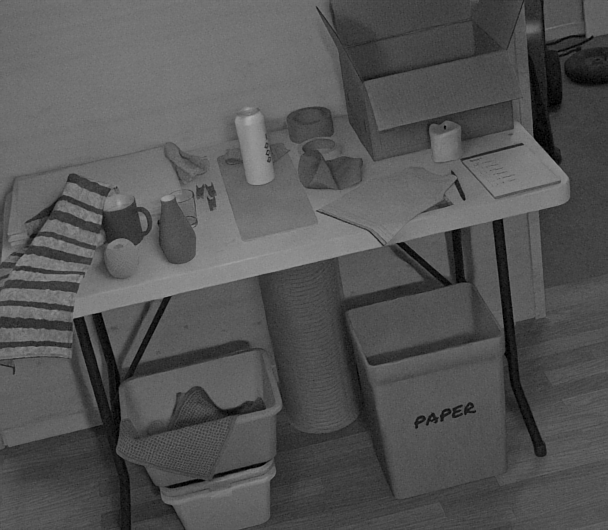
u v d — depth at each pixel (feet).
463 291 9.680
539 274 11.170
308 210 8.648
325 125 9.631
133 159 9.622
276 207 8.764
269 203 8.836
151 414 9.632
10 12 9.193
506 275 9.053
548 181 8.448
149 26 9.447
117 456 9.075
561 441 9.850
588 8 17.059
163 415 9.652
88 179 8.512
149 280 8.156
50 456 10.718
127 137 9.832
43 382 10.736
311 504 9.655
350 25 9.523
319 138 9.517
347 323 9.467
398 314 9.660
